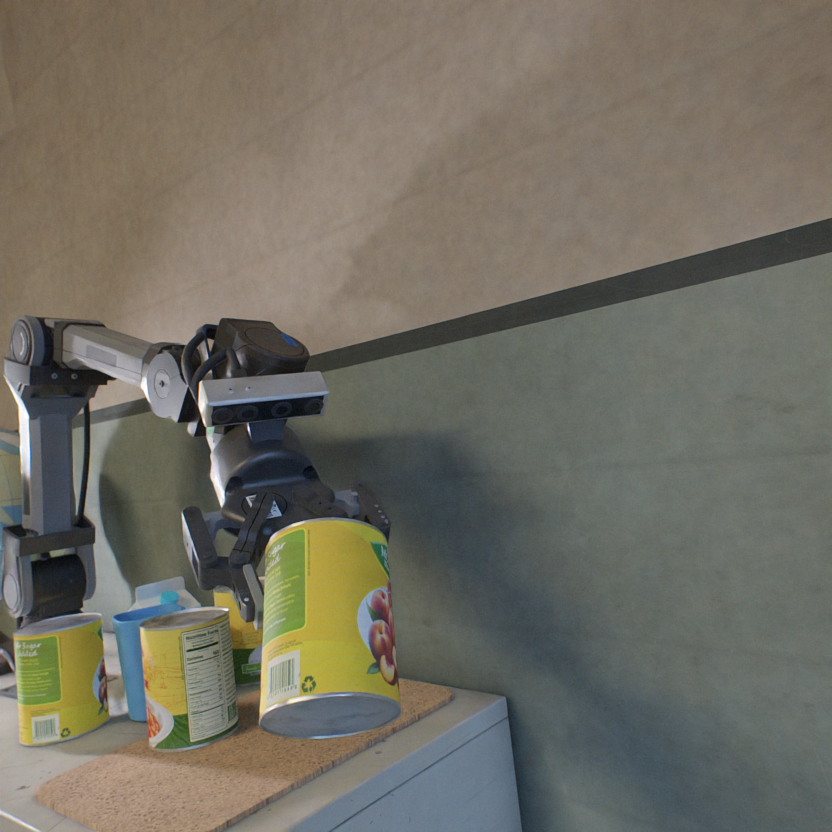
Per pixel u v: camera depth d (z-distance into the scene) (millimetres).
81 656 709
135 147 1044
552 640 638
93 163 1125
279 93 836
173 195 990
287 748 595
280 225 848
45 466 851
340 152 777
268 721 391
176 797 534
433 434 713
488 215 657
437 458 712
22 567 835
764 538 520
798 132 495
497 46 643
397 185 727
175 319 1005
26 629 726
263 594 445
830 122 484
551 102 611
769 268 509
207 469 975
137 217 1053
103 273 1127
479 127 659
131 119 1046
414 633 744
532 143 625
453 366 692
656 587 574
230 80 893
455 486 699
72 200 1176
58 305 1232
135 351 684
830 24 485
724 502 536
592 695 616
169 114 983
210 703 627
